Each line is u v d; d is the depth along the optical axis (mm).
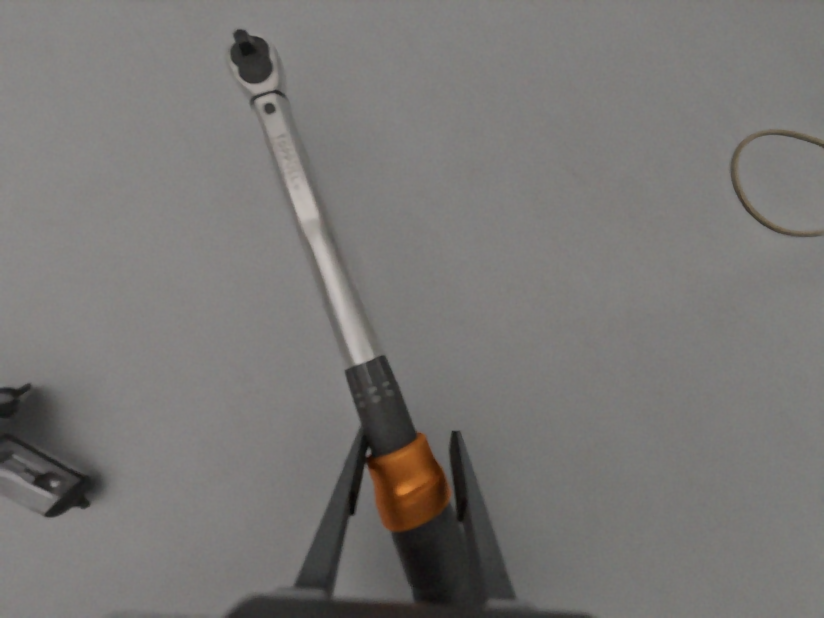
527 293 201
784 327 223
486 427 179
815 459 204
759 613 178
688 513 185
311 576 78
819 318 229
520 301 199
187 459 156
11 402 138
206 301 173
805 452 204
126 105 190
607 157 233
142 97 193
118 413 156
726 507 189
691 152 246
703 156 247
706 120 255
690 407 200
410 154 210
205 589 146
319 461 164
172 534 149
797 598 183
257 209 188
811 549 191
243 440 161
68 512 145
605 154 233
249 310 175
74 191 175
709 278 223
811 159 263
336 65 217
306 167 140
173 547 148
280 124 141
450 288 194
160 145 188
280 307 177
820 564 190
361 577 155
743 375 210
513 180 217
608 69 252
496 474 175
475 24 243
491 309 195
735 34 283
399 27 232
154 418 158
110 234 173
